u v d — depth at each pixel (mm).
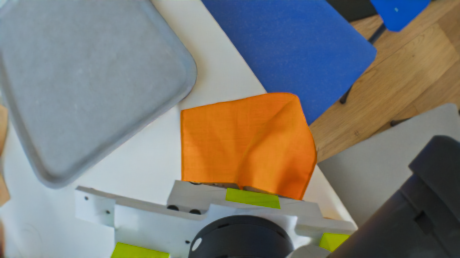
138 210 173
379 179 707
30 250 422
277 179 418
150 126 456
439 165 65
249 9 790
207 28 482
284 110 403
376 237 72
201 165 445
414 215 66
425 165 70
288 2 793
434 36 1268
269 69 759
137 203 177
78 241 427
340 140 1189
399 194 77
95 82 465
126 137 435
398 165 714
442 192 60
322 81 751
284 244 160
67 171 442
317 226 187
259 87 465
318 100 738
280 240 161
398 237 66
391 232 68
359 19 1266
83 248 425
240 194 186
